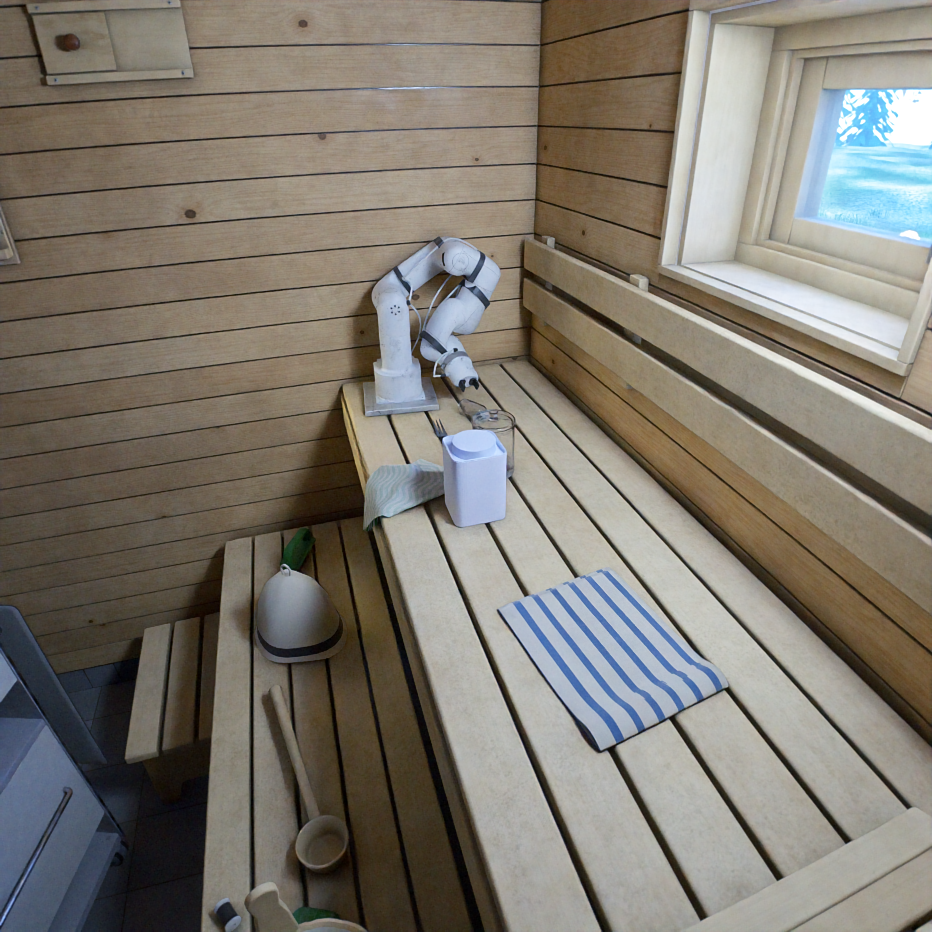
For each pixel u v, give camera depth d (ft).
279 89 4.331
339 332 5.388
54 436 5.091
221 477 5.753
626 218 3.954
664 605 3.059
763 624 2.914
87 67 3.872
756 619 2.944
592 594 3.110
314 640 4.558
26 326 4.606
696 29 2.988
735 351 2.956
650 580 3.214
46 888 3.937
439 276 5.400
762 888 1.895
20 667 4.234
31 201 4.209
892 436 2.189
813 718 2.446
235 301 4.994
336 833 3.429
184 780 5.342
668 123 3.352
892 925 1.583
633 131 3.700
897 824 1.918
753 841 2.068
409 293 5.179
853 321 2.612
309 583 4.571
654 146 3.520
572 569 3.349
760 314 2.902
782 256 3.299
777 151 3.238
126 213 4.436
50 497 5.346
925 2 2.184
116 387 5.048
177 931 4.524
